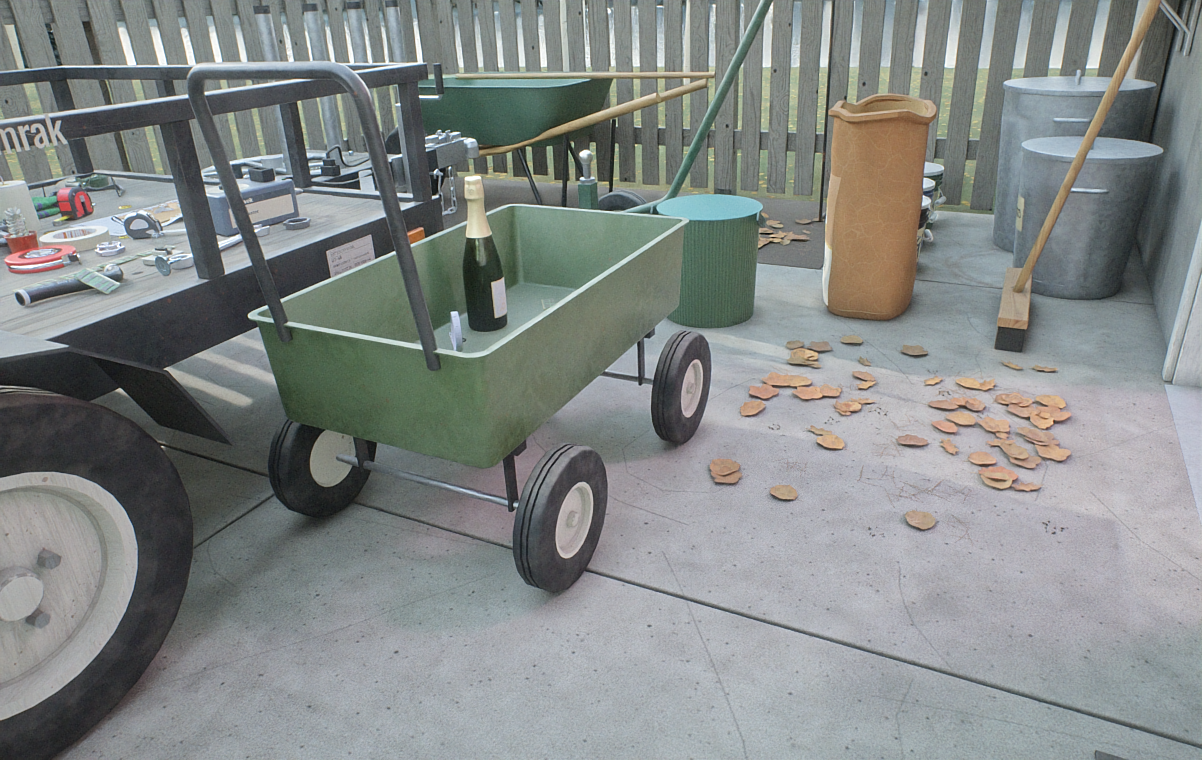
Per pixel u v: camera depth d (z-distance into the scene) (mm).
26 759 1075
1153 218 2782
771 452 1795
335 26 3853
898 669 1211
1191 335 1945
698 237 2347
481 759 1096
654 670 1230
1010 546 1463
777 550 1482
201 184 1346
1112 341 2262
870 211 2326
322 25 3783
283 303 1408
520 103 3392
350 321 1555
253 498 1705
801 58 3547
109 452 1112
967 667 1208
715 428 1903
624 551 1497
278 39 3577
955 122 3374
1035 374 2093
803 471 1719
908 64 3368
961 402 1963
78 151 2359
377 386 1284
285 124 1999
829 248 2452
